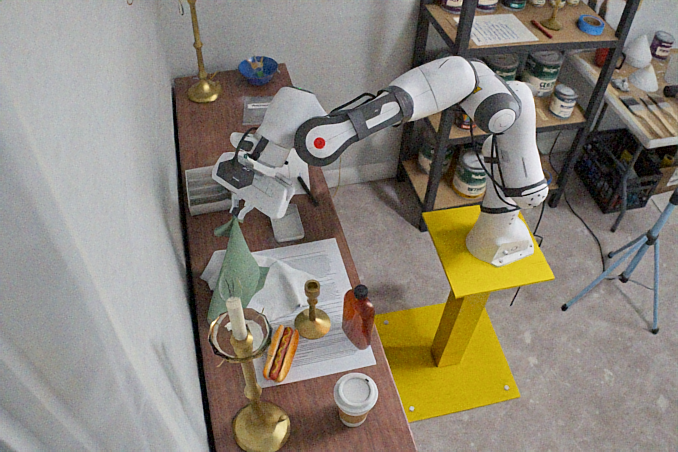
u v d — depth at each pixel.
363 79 2.539
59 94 0.510
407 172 2.860
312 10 2.212
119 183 0.773
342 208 2.897
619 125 3.233
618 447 2.065
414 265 2.668
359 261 2.676
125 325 0.651
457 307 1.979
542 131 2.468
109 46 0.832
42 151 0.436
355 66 2.474
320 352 1.405
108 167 0.710
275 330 1.443
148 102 1.291
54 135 0.477
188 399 1.085
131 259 0.771
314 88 2.510
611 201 2.849
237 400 1.311
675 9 2.629
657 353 2.355
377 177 3.031
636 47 2.563
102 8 0.801
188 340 1.308
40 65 0.455
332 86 2.526
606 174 3.142
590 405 2.193
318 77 2.470
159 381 0.804
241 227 1.671
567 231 2.837
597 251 2.752
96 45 0.726
